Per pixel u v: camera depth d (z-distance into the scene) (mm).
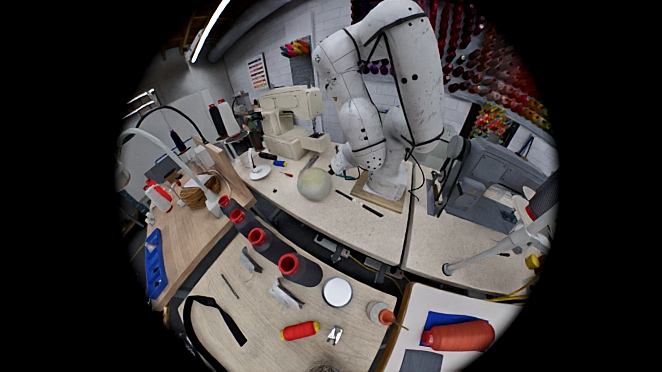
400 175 382
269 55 1336
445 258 255
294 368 106
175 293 158
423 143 194
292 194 457
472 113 790
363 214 385
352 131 220
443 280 222
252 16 704
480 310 125
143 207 907
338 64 163
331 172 381
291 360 118
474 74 527
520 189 189
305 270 156
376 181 392
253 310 186
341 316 193
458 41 475
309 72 1286
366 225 357
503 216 293
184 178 515
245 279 237
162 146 156
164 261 180
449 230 313
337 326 177
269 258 196
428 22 68
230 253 283
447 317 144
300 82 1433
